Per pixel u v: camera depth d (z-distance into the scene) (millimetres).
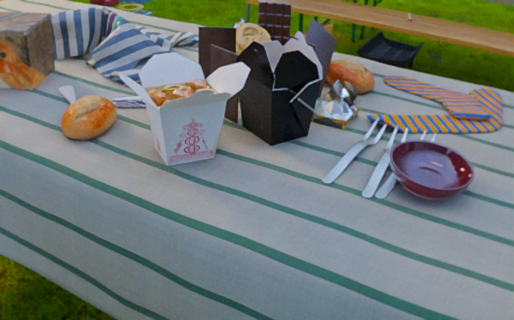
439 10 4645
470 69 3418
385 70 1231
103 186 826
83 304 1671
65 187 859
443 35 2499
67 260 928
